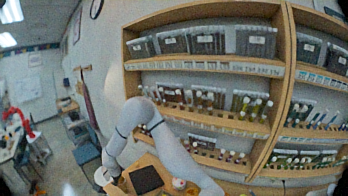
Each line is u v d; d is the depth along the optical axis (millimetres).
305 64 194
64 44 2216
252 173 325
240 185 496
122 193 485
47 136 1796
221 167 404
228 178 553
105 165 369
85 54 1190
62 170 1091
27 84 1779
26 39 1154
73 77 1845
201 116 421
